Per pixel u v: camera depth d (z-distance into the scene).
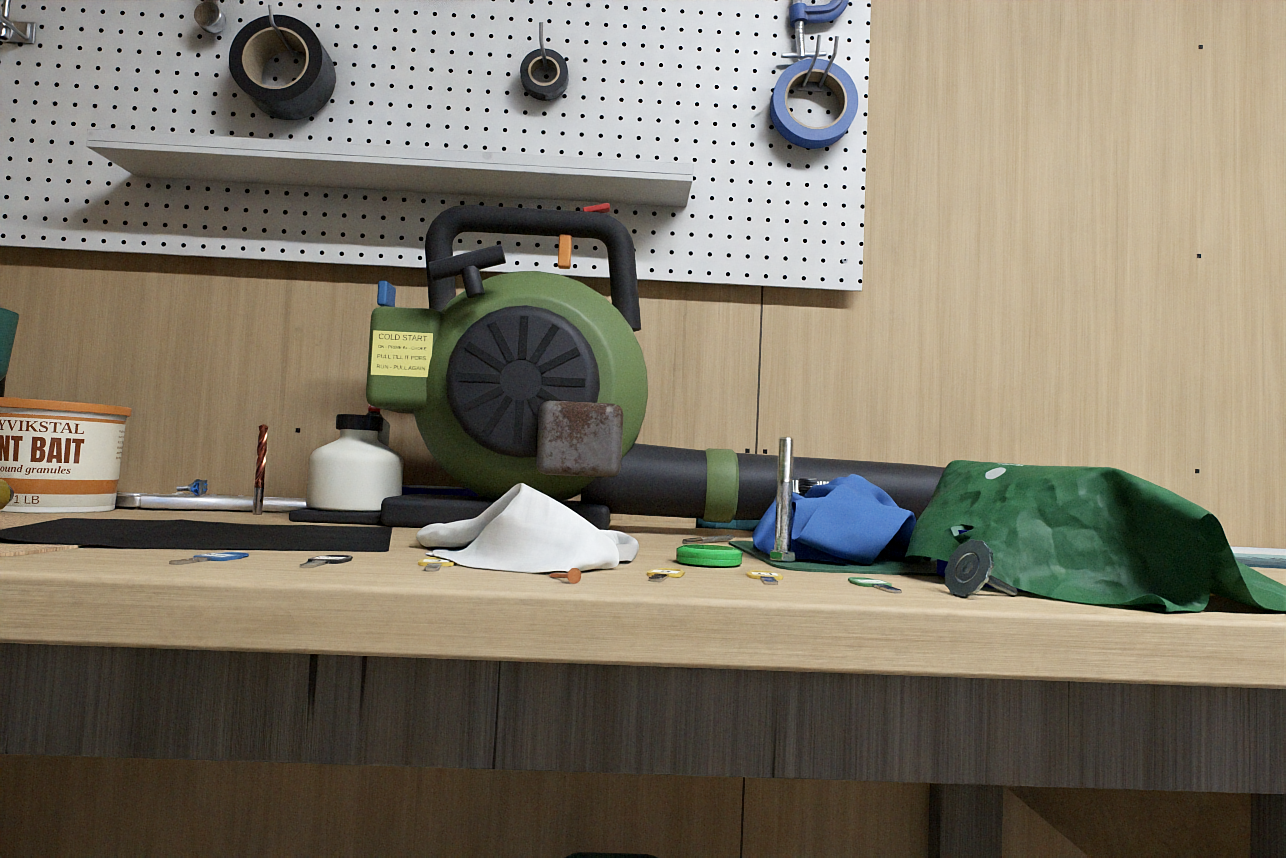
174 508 0.893
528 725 0.474
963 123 1.125
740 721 0.478
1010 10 1.136
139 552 0.531
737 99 1.088
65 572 0.436
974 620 0.446
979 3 1.135
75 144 1.052
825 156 1.088
